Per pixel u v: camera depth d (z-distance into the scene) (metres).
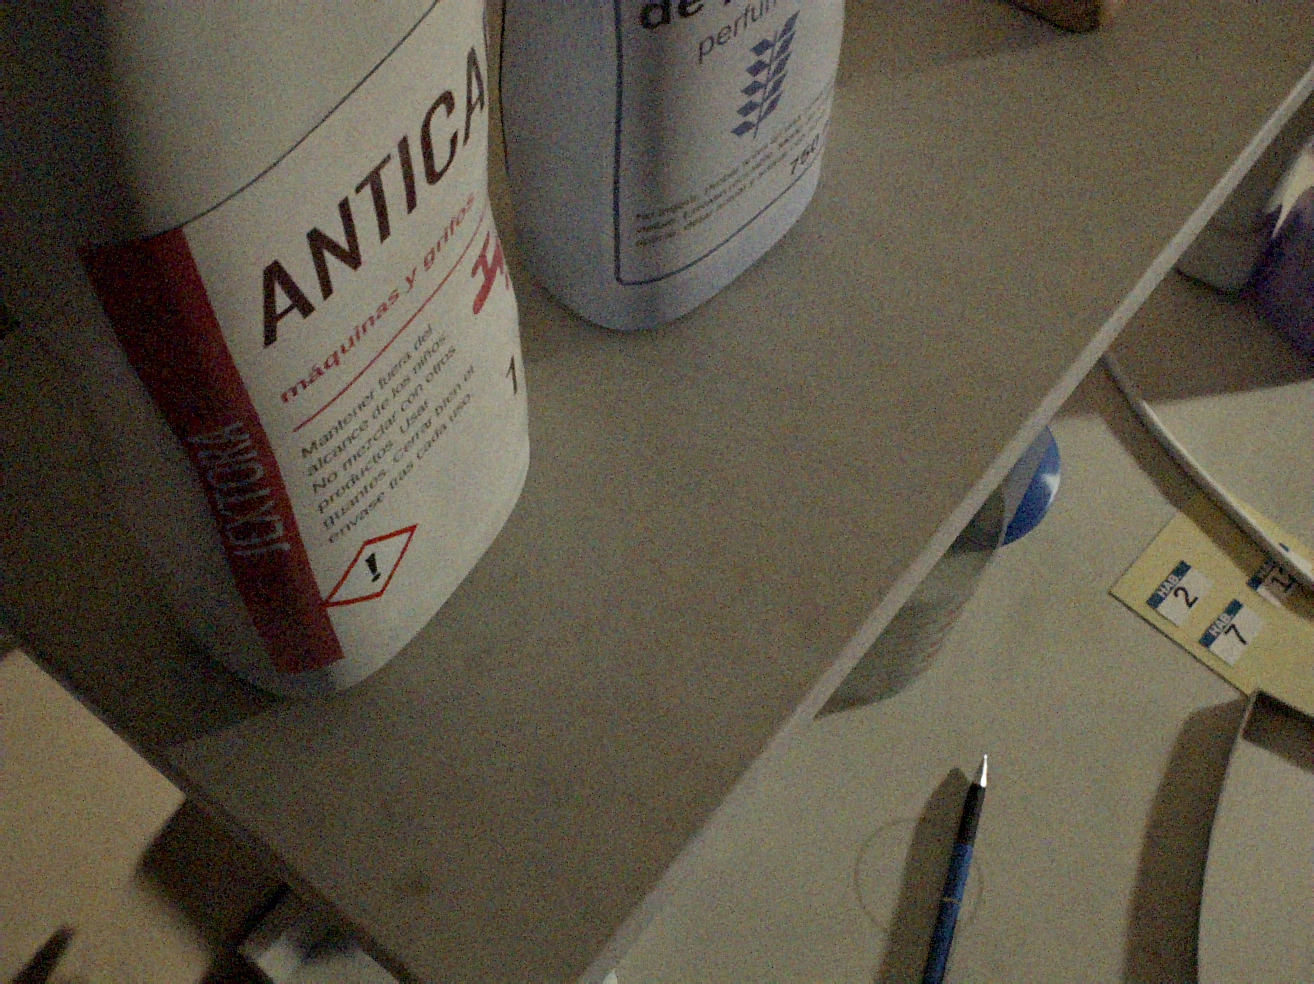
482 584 0.392
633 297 0.407
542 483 0.404
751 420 0.413
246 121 0.226
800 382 0.418
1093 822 0.881
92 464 0.407
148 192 0.223
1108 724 0.907
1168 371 1.015
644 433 0.411
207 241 0.235
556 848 0.362
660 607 0.389
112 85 0.212
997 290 0.432
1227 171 0.451
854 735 0.904
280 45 0.224
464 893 0.357
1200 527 0.963
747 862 0.871
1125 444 0.990
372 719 0.376
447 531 0.361
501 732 0.374
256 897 0.799
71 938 0.660
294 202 0.244
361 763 0.371
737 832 0.878
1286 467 0.983
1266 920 0.855
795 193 0.423
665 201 0.377
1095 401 1.005
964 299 0.430
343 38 0.234
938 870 0.869
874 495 0.403
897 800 0.887
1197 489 0.976
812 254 0.437
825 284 0.432
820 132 0.413
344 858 0.361
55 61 0.209
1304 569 0.942
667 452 0.409
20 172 0.219
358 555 0.331
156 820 0.662
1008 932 0.854
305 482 0.302
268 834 0.363
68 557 0.395
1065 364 0.421
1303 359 1.019
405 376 0.309
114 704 0.377
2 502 0.402
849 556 0.395
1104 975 0.843
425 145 0.267
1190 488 0.976
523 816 0.365
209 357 0.256
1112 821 0.881
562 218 0.392
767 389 0.417
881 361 0.421
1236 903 0.859
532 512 0.401
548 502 0.402
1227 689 0.917
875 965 0.846
